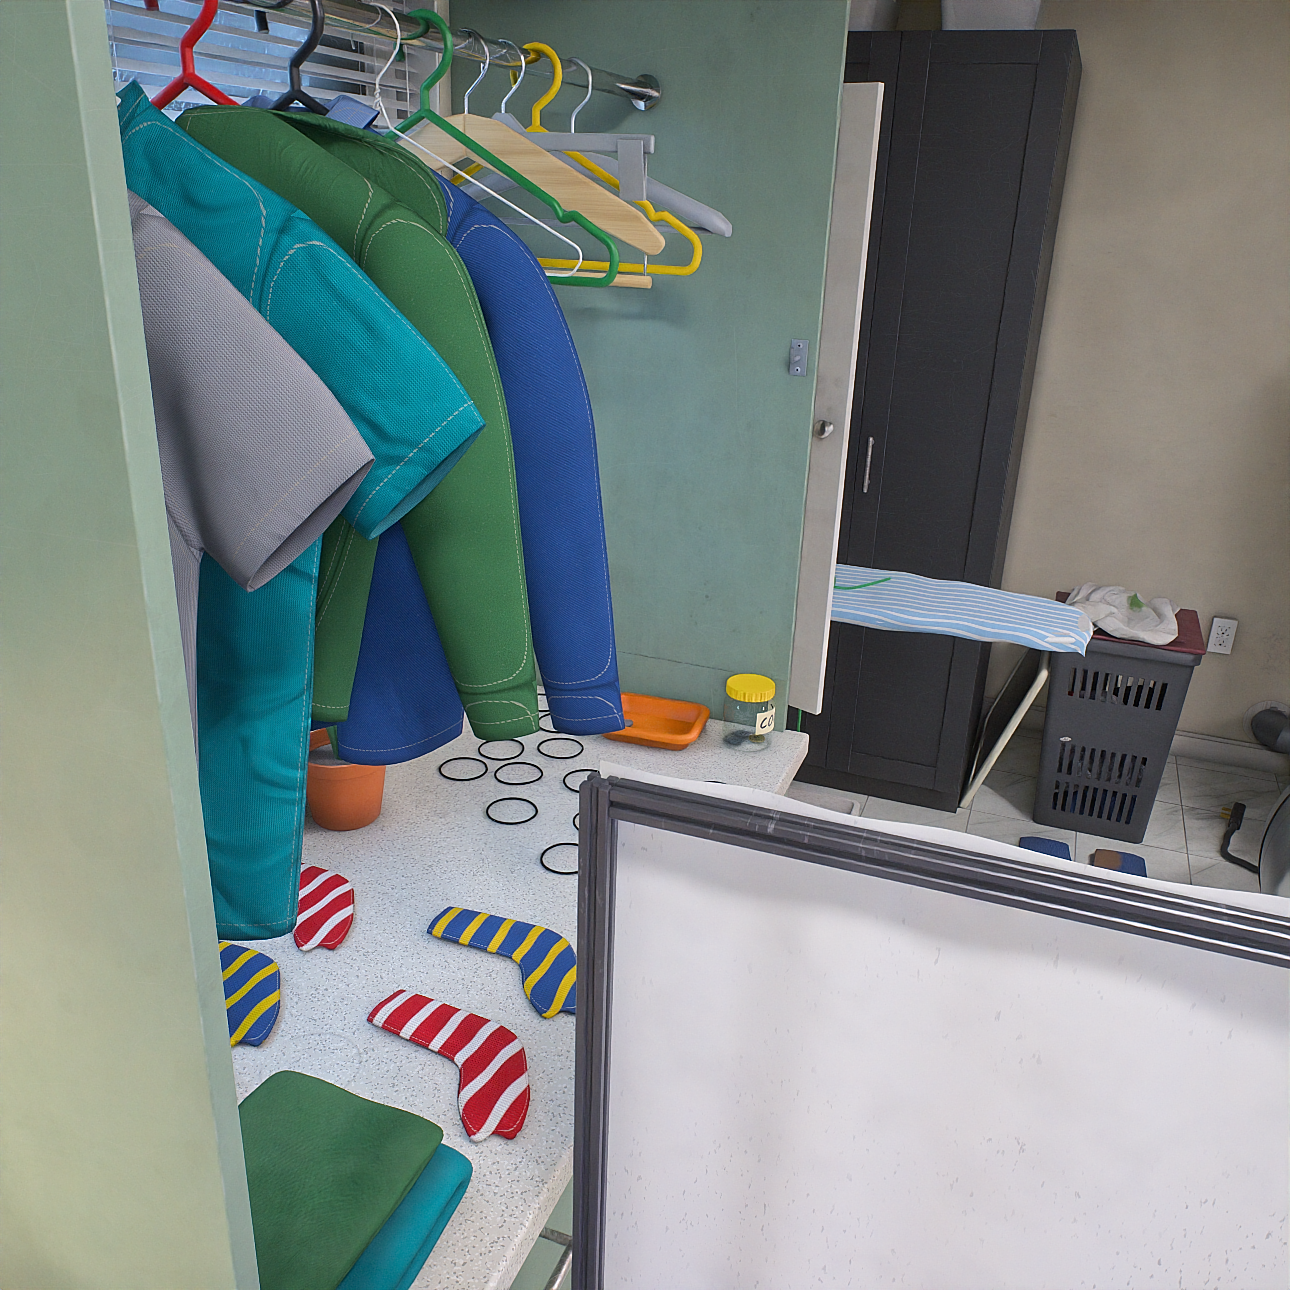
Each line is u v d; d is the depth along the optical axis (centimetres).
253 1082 108.4
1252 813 352.4
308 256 67.1
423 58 164.1
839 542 322.6
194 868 54.1
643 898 76.2
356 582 87.5
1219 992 65.1
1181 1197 70.8
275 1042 113.6
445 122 108.2
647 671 188.9
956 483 306.6
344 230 76.9
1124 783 326.6
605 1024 78.7
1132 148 334.9
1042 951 67.3
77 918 57.2
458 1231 93.9
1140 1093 68.3
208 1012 56.8
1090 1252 73.3
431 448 68.3
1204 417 351.7
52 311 45.1
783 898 72.9
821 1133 77.2
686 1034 79.1
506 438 80.1
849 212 202.6
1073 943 66.4
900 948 71.2
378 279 76.8
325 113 90.7
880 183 287.9
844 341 209.7
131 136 68.4
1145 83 328.5
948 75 275.3
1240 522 357.9
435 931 129.5
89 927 57.1
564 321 89.8
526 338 88.6
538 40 161.3
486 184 143.0
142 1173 62.6
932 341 296.8
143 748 51.5
